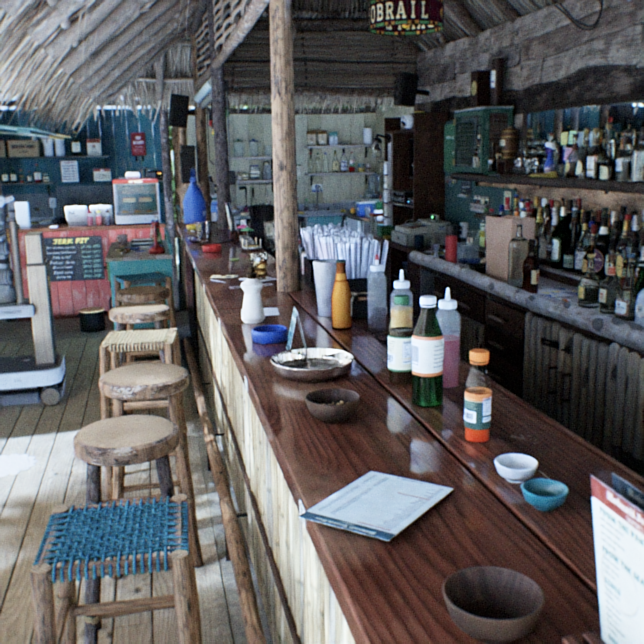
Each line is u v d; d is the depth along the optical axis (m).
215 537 3.481
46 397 5.308
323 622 1.737
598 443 3.296
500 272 4.441
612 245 3.908
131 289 5.194
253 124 10.245
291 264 2.963
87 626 2.469
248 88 7.157
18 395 5.247
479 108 5.545
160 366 3.293
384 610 0.896
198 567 3.215
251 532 3.171
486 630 0.804
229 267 3.609
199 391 4.753
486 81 5.790
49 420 5.050
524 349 3.902
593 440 3.327
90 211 8.097
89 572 1.707
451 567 0.986
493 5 5.786
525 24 5.320
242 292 2.955
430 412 1.567
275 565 2.447
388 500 1.159
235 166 10.303
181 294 9.509
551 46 4.984
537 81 5.169
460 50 6.433
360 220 9.556
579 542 1.041
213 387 4.812
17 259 5.130
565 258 4.303
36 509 3.778
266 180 10.205
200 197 5.781
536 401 3.808
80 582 3.132
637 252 3.749
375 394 1.691
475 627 0.809
